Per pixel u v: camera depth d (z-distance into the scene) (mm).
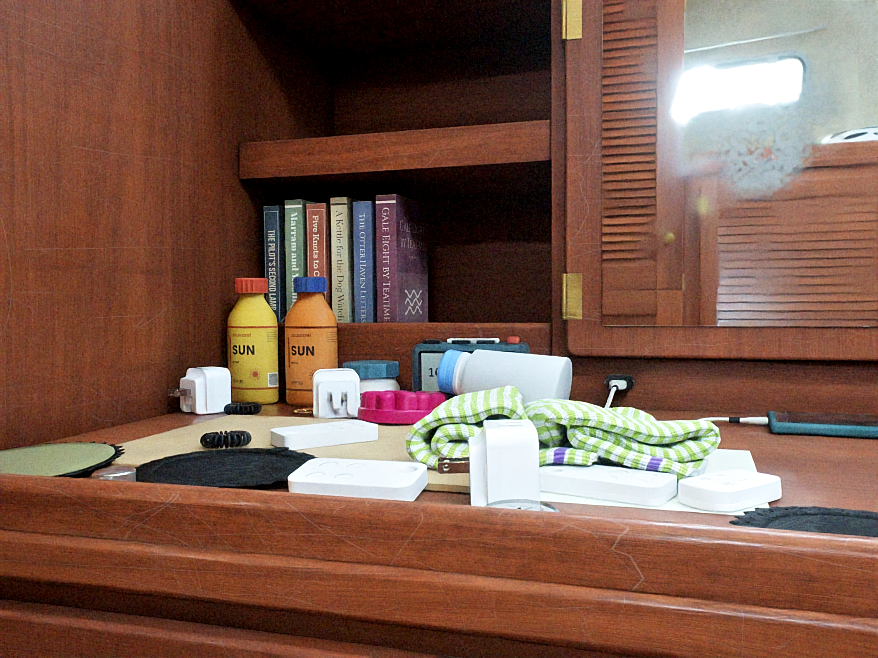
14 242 619
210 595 361
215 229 874
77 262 680
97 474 433
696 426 495
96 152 702
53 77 656
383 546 339
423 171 870
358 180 933
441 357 751
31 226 634
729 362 761
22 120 626
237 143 916
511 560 322
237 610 375
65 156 668
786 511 402
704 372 769
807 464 530
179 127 814
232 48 907
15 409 620
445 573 330
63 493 389
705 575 299
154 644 366
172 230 802
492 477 414
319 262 922
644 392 787
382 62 1132
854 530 377
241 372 848
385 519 338
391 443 591
